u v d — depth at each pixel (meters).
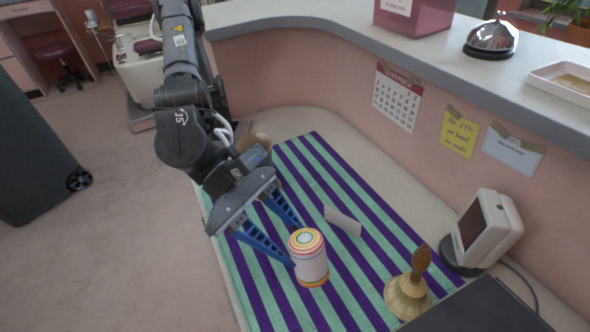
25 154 1.594
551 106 0.404
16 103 1.482
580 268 0.455
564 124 0.373
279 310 0.522
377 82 0.737
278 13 0.834
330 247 0.608
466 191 0.605
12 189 1.608
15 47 2.727
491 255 0.494
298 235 0.416
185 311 1.294
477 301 0.414
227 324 1.241
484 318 0.397
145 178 1.963
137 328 1.256
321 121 0.952
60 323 1.296
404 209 0.667
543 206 0.473
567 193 0.434
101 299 1.364
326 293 0.538
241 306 0.533
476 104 0.471
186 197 1.805
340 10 0.810
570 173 0.421
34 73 2.912
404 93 0.665
